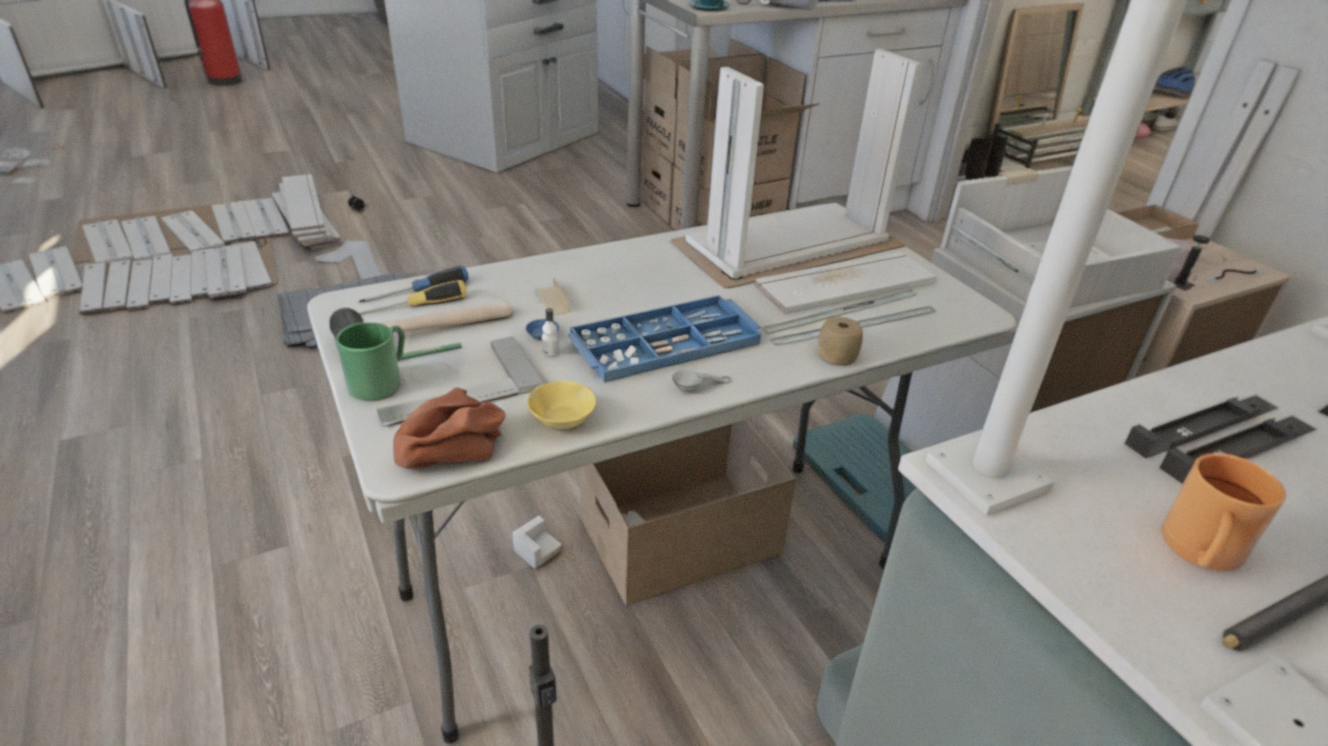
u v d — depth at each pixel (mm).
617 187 3895
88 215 3405
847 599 1967
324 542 2039
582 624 1875
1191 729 748
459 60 3771
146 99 4559
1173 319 2221
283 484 2196
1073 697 843
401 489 1140
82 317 2797
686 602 1938
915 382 2372
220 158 3950
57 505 2103
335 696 1706
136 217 3400
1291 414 1131
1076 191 783
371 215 3531
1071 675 844
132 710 1665
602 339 1438
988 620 929
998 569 922
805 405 2176
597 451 1254
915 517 1011
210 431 2356
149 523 2067
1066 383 2168
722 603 1940
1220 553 838
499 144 3910
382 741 1632
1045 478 980
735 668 1799
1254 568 899
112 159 3877
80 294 2914
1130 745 795
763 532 1991
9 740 1608
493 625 1862
